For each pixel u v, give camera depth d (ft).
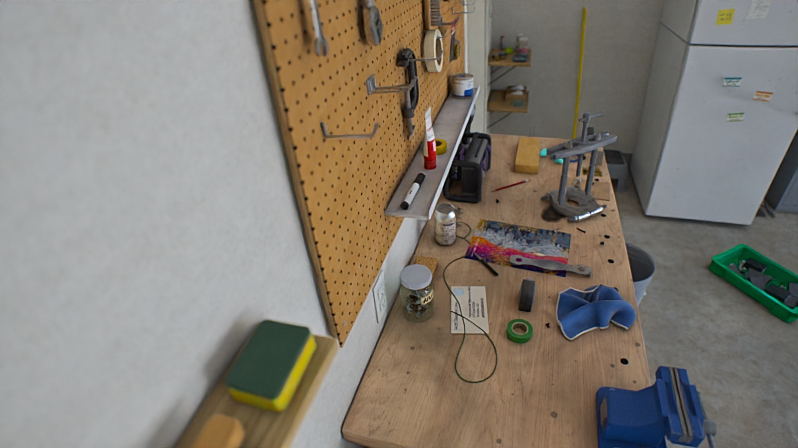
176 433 1.322
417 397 2.943
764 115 7.032
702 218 8.533
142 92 1.090
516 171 5.378
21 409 0.844
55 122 0.869
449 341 3.329
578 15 9.178
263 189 1.712
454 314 3.542
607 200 4.692
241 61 1.479
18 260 0.821
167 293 1.257
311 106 1.842
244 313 1.662
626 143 10.487
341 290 2.385
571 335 3.214
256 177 1.656
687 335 6.384
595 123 10.475
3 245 0.790
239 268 1.607
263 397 1.339
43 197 0.862
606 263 3.858
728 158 7.668
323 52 1.752
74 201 0.935
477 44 8.696
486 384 2.969
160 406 1.249
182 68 1.217
